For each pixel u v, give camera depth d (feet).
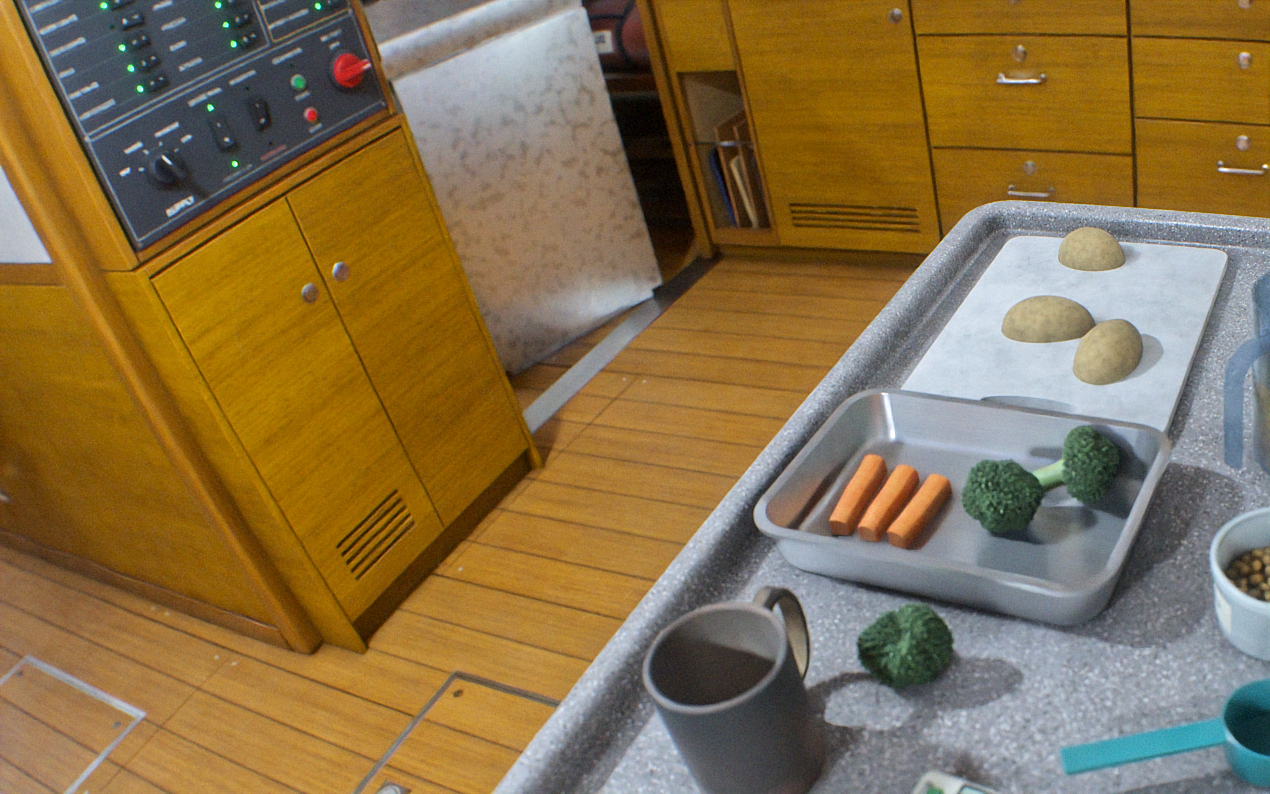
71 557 7.673
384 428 6.726
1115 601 2.337
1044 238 3.639
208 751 6.208
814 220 10.125
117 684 6.759
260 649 6.933
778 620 1.917
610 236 9.658
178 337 5.188
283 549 6.232
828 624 2.357
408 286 6.718
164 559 6.849
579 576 7.244
